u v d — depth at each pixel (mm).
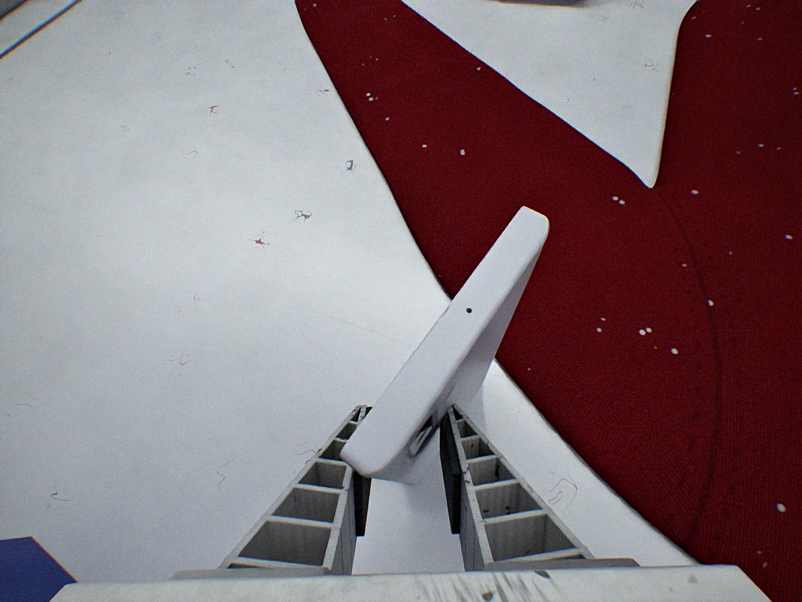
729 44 352
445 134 319
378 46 382
